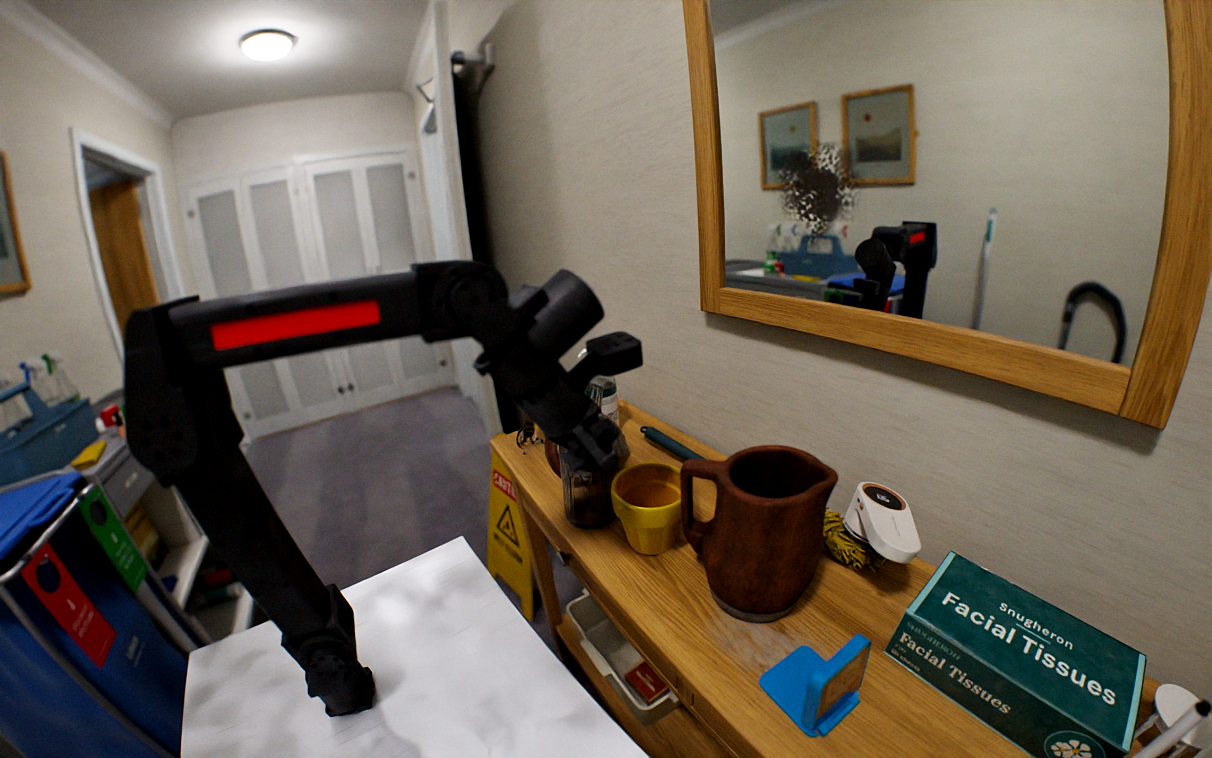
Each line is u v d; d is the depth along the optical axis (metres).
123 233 1.560
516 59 1.062
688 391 0.804
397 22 1.637
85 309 1.000
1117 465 0.231
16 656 0.252
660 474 0.553
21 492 0.375
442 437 2.566
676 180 0.677
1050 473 0.293
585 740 0.319
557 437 0.392
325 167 2.475
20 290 0.647
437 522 1.761
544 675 0.392
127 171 1.381
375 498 1.946
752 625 0.391
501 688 0.376
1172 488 0.184
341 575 1.425
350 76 2.124
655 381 0.893
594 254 0.976
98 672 0.360
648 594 0.451
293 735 0.292
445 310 0.293
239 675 0.346
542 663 0.407
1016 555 0.329
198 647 0.675
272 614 0.271
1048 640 0.218
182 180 1.929
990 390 0.342
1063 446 0.279
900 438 0.449
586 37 0.760
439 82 1.087
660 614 0.422
